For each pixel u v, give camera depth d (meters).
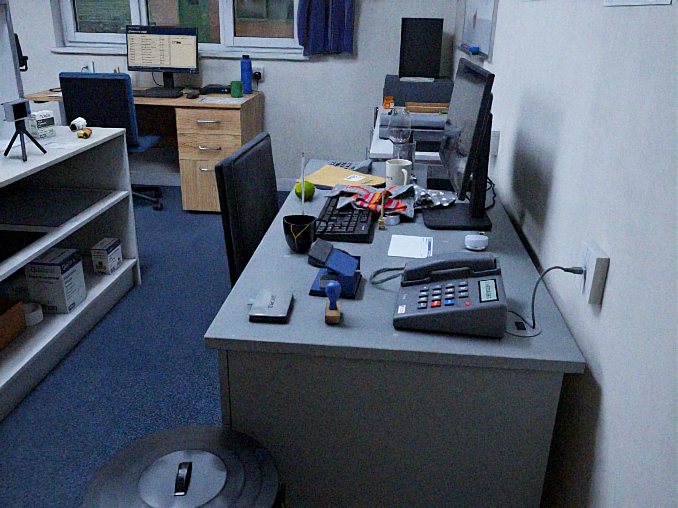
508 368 1.043
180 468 0.965
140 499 0.928
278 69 4.265
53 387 2.165
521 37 1.856
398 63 4.180
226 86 4.166
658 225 0.849
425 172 2.215
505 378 1.062
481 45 2.646
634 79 0.962
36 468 1.786
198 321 2.644
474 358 1.042
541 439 1.101
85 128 2.525
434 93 3.680
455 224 1.633
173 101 3.725
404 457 1.143
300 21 3.983
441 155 1.848
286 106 4.354
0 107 2.367
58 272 2.322
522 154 1.752
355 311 1.177
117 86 3.580
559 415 1.261
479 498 1.162
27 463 1.805
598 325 1.063
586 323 1.125
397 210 1.681
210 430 1.099
